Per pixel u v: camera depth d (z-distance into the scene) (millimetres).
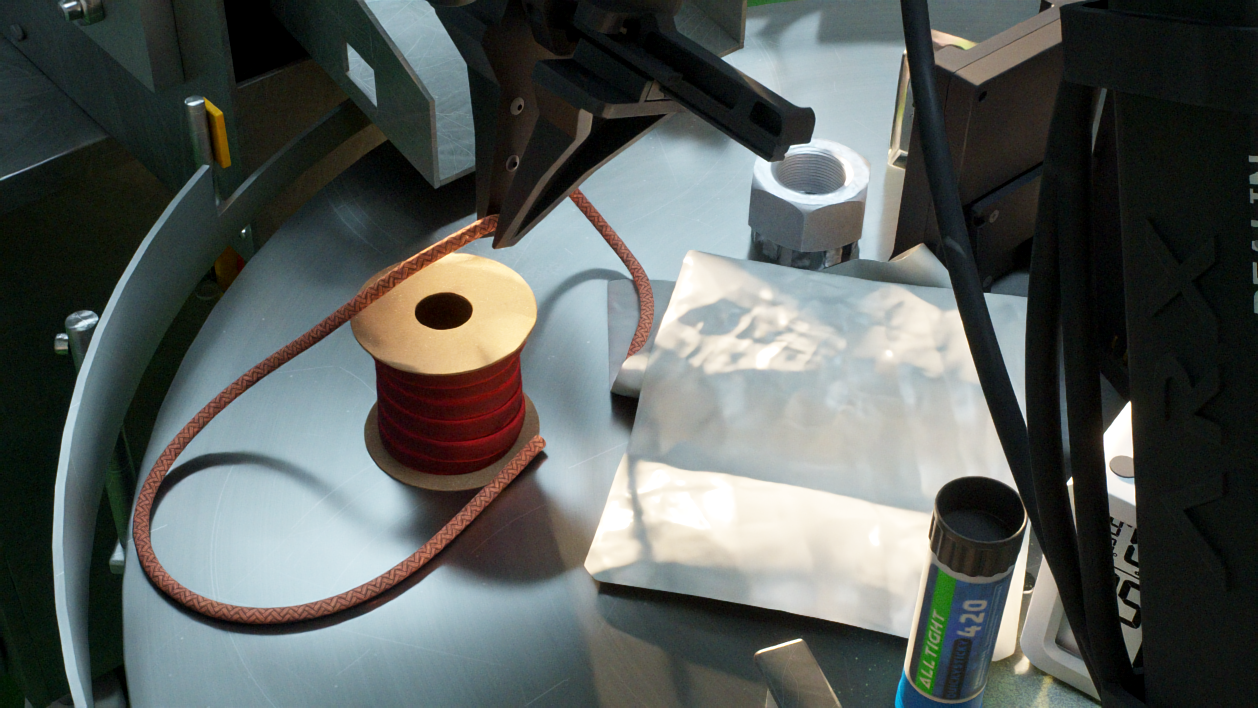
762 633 574
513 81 576
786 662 487
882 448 627
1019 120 650
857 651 569
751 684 558
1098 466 348
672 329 655
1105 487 351
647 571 584
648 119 585
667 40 543
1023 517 489
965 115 627
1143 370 324
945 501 499
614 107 535
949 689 521
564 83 538
